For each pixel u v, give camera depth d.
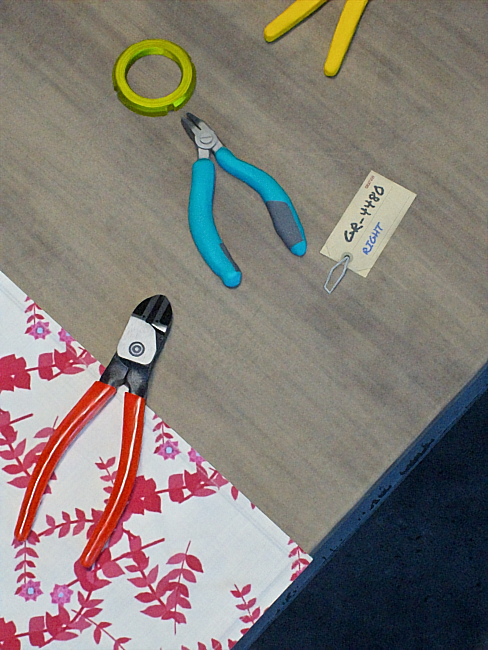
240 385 0.929
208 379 0.930
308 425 0.920
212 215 0.961
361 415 0.923
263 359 0.935
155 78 1.004
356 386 0.929
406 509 1.716
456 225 0.968
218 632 0.874
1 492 0.903
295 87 1.002
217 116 0.994
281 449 0.915
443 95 1.001
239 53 1.011
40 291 0.950
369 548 1.700
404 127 0.992
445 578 1.689
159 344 0.930
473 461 1.736
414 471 1.732
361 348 0.938
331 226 0.967
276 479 0.908
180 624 0.876
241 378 0.931
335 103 0.998
